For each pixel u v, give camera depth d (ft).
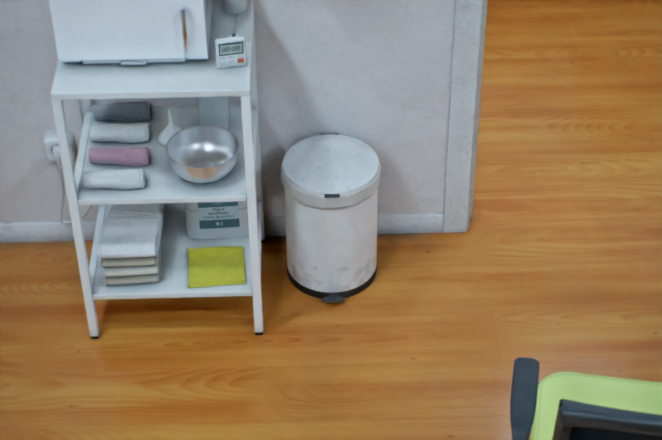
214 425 11.694
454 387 12.000
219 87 10.842
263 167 13.022
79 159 11.892
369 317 12.662
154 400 11.913
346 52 12.243
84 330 12.563
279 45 12.179
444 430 11.632
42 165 12.941
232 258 12.452
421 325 12.578
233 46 10.912
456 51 12.223
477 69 12.350
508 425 11.669
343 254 12.524
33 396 11.959
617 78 15.516
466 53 12.239
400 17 12.031
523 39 16.131
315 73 12.374
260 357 12.290
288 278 13.067
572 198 13.929
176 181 11.648
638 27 16.306
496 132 14.773
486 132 14.774
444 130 12.806
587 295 12.860
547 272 13.102
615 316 12.647
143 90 10.819
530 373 8.945
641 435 8.076
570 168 14.296
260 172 12.900
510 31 16.262
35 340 12.472
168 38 10.878
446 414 11.767
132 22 10.779
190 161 11.815
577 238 13.467
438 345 12.385
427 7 11.975
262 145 12.860
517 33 16.228
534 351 12.320
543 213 13.756
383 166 13.051
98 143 12.056
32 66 12.250
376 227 12.744
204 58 11.091
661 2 16.720
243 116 10.972
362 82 12.447
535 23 16.388
